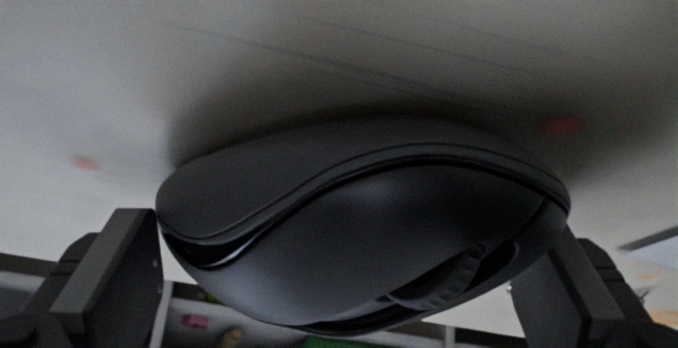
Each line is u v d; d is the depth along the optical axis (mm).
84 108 122
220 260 120
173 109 119
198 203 116
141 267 126
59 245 200
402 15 90
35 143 137
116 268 112
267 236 108
